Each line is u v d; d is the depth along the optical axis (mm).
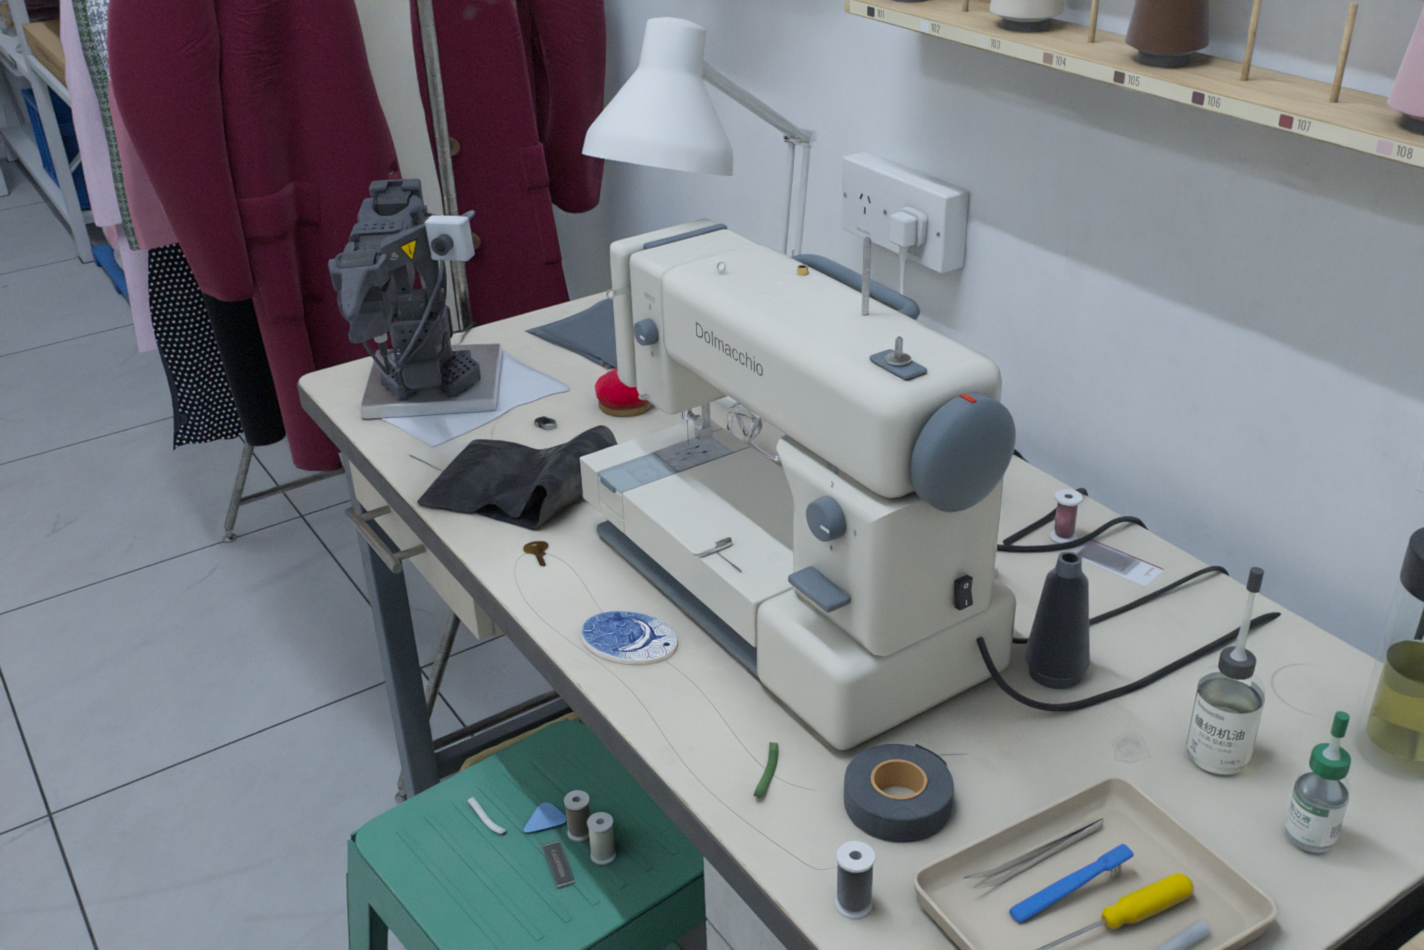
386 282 1172
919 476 910
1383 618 1157
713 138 1183
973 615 1044
